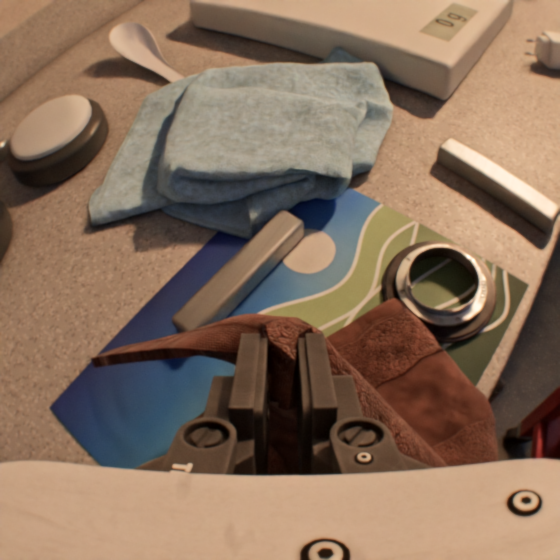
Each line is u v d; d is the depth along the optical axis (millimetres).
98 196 353
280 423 221
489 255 294
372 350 257
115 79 454
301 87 387
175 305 295
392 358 252
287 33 428
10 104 468
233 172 306
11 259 332
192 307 273
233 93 359
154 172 355
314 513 53
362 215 320
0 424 257
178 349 147
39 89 473
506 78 403
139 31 463
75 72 480
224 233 322
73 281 314
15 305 307
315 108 337
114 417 257
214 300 274
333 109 332
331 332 275
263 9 429
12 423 257
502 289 279
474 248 298
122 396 264
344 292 289
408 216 317
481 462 220
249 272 283
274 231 298
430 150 351
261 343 129
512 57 426
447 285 284
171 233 328
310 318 281
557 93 390
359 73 383
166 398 261
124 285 308
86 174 374
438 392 237
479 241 301
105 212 333
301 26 411
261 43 461
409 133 363
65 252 329
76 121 362
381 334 258
